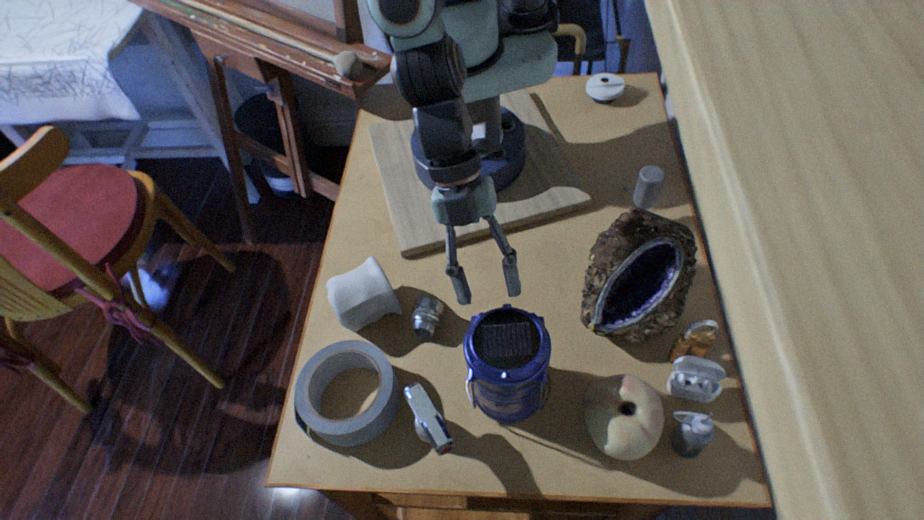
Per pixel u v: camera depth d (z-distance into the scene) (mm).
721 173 124
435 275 699
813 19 154
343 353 598
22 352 1211
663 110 848
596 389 525
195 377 1469
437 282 693
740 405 563
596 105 870
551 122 855
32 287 1020
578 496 525
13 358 1182
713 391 548
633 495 521
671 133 815
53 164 911
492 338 500
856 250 106
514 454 555
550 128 847
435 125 408
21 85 1101
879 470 83
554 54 637
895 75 136
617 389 512
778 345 97
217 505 1262
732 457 533
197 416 1401
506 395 502
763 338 103
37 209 1187
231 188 1906
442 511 1043
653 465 536
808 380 92
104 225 1138
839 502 81
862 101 132
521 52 633
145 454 1352
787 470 93
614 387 515
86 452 1370
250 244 1730
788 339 97
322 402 610
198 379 1465
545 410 580
